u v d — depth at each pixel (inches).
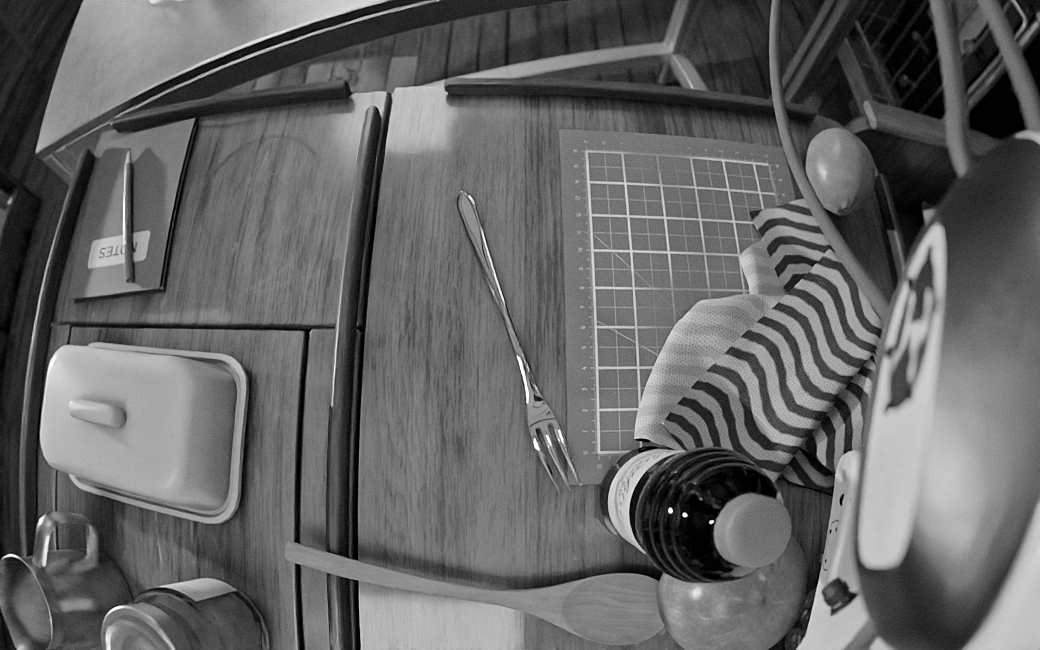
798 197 15.43
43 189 47.99
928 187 26.73
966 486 2.36
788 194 15.29
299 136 15.55
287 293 14.10
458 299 14.17
